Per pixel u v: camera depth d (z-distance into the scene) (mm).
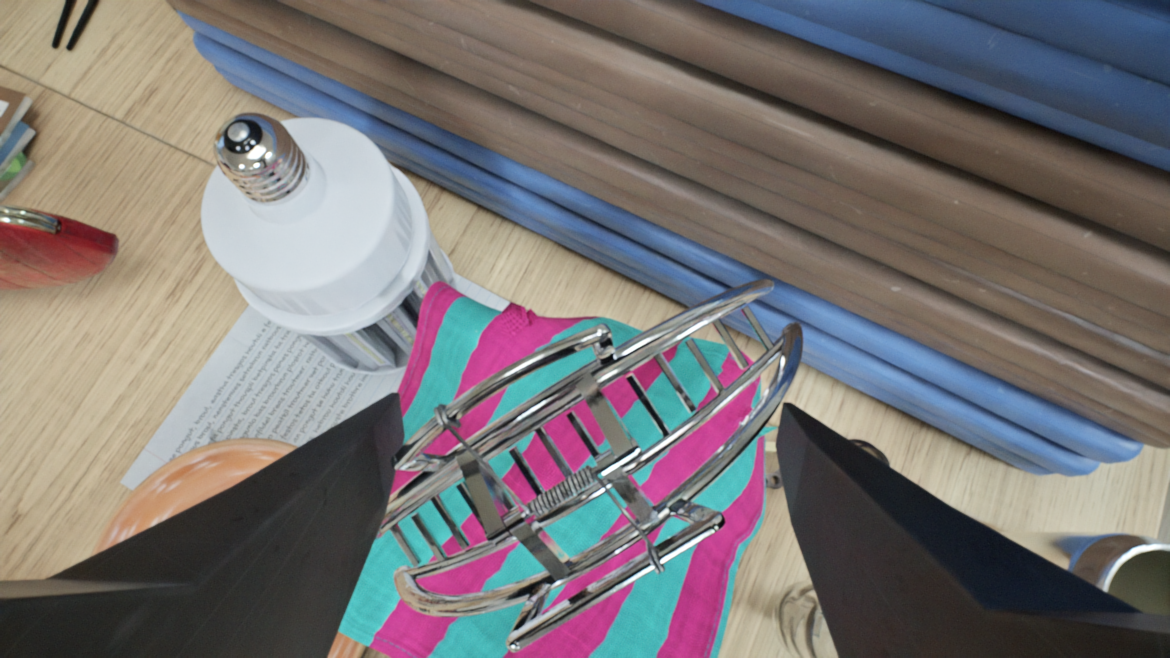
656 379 290
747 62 218
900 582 84
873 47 195
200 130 467
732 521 289
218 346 420
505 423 110
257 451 377
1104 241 218
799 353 133
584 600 101
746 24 212
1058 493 392
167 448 402
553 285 432
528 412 110
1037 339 288
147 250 440
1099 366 284
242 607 79
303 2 323
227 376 415
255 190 258
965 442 401
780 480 386
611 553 110
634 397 280
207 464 380
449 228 444
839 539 99
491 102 324
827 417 406
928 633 79
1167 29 156
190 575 72
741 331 414
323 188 284
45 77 481
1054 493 392
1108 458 330
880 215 251
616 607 247
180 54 486
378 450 113
